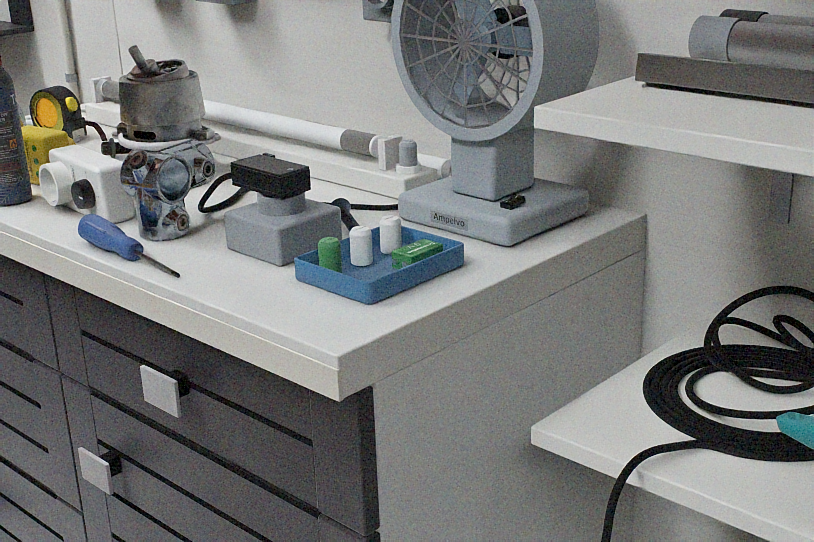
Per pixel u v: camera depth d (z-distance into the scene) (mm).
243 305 962
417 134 1362
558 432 937
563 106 842
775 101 833
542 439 943
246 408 1015
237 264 1058
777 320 995
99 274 1085
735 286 1115
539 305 1052
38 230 1174
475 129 1087
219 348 973
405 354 921
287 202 1060
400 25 1118
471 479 1035
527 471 1105
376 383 903
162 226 1121
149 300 1033
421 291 978
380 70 1374
